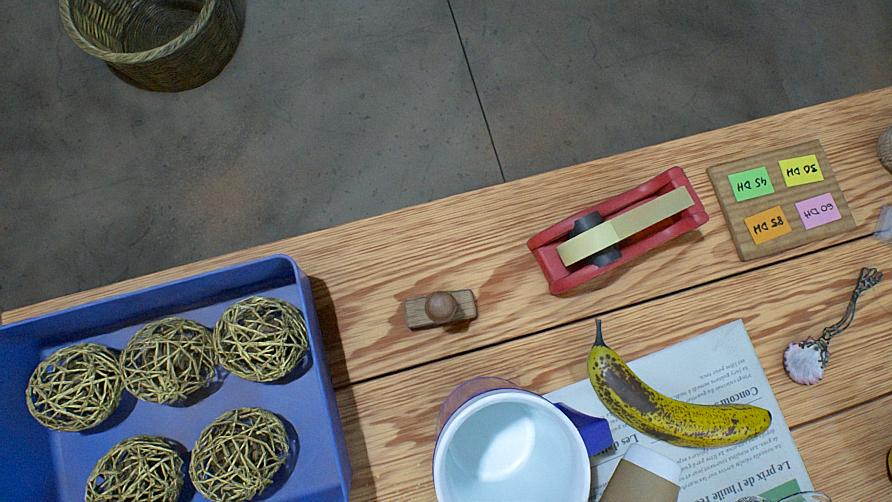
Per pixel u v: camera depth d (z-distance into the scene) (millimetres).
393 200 1355
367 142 1388
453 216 486
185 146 1373
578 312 470
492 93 1429
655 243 452
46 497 407
